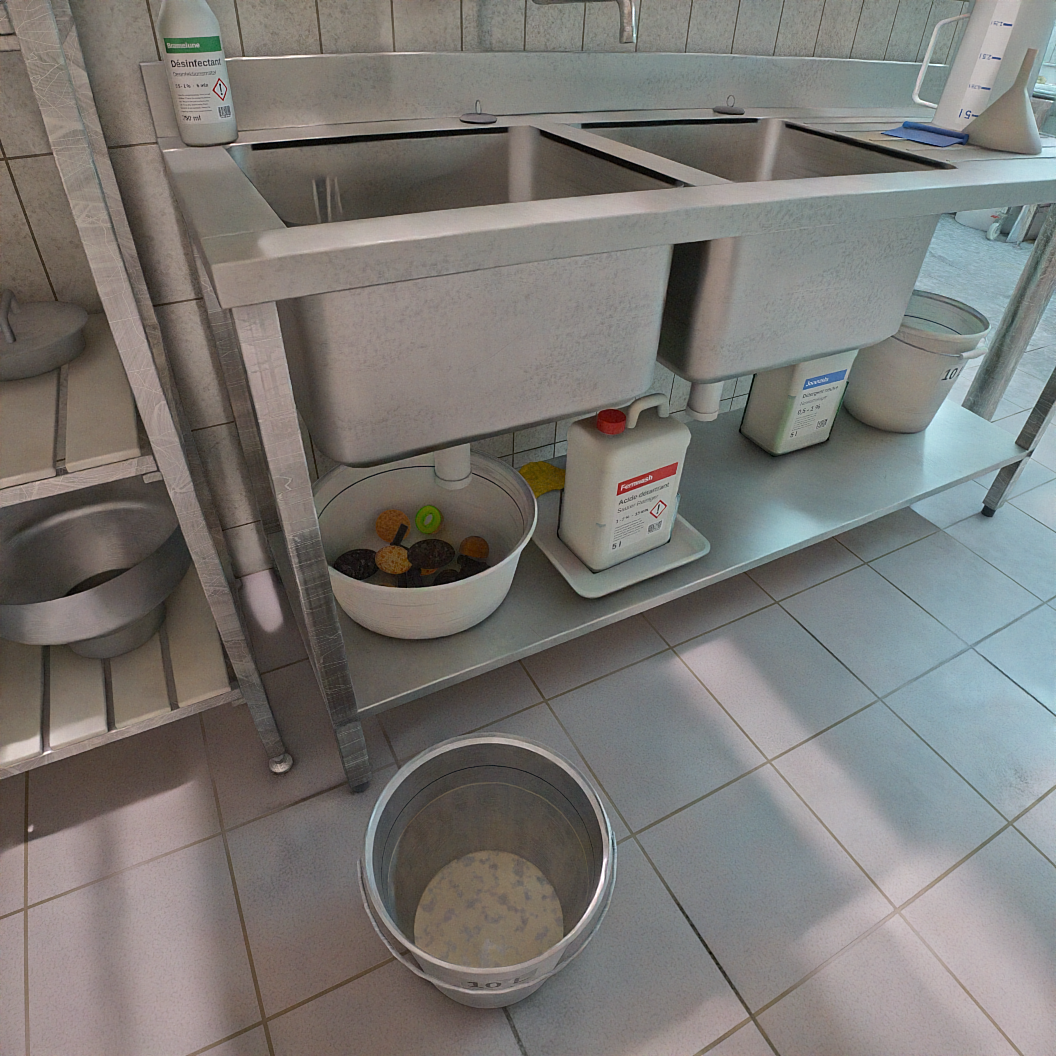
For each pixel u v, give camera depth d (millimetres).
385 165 1064
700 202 766
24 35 498
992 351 1990
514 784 977
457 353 810
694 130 1281
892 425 1691
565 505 1263
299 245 600
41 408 829
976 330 1616
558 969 742
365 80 1067
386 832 868
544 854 1026
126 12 894
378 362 769
